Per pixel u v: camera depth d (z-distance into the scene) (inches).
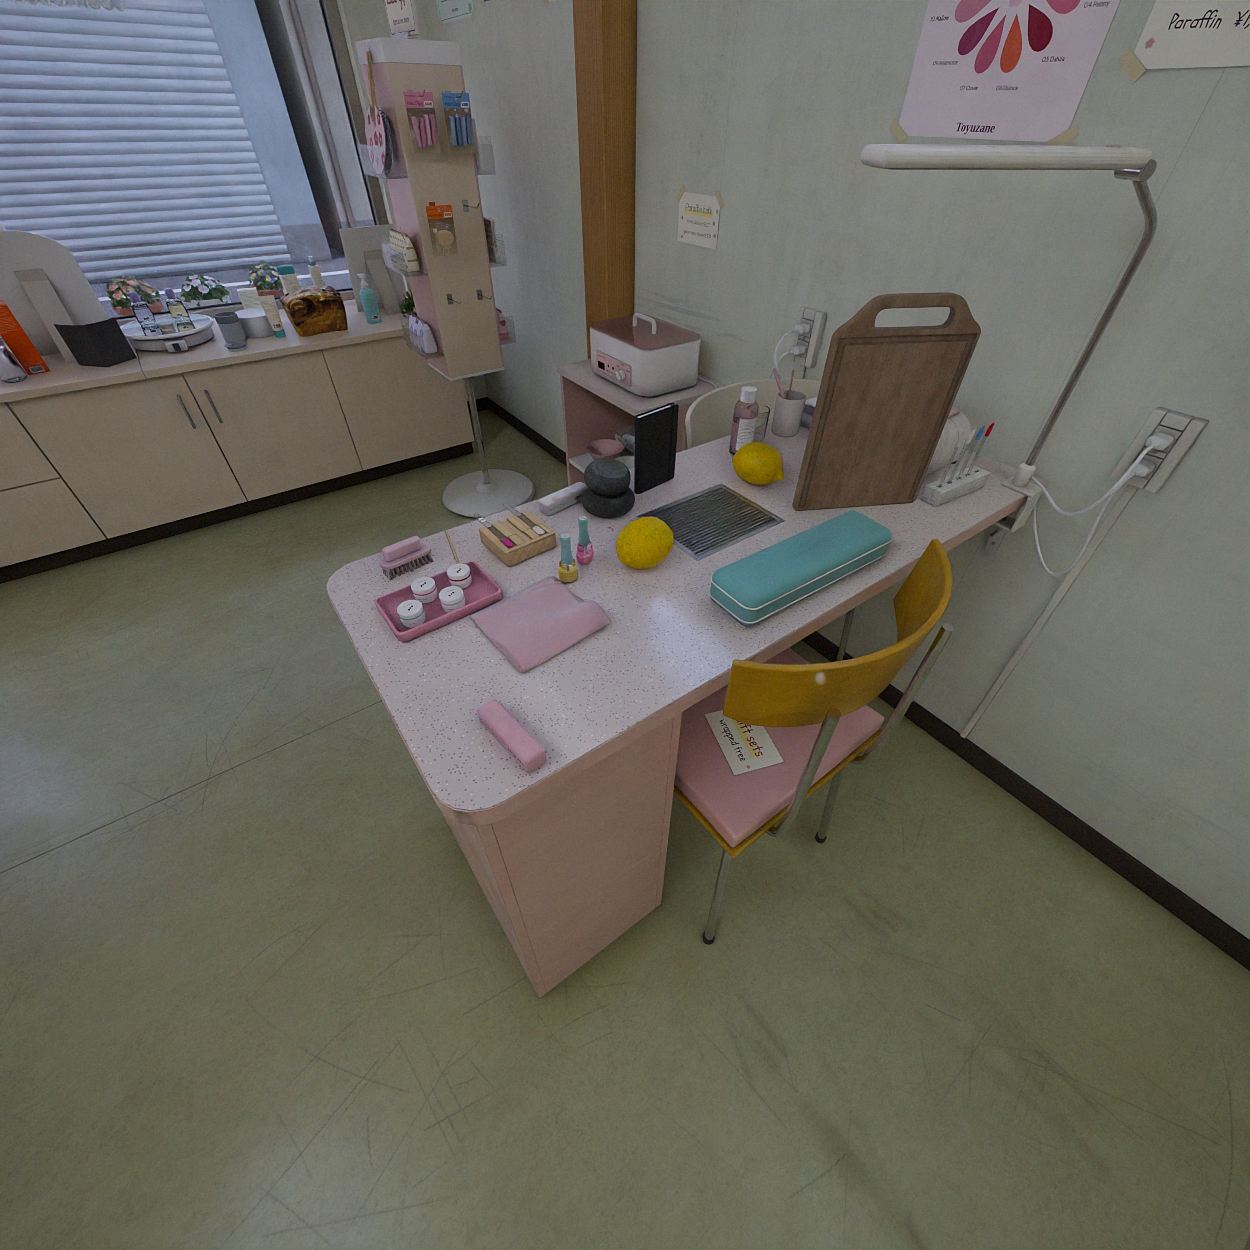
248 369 79.16
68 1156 35.55
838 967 43.94
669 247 63.20
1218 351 32.55
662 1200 34.45
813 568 30.09
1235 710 38.54
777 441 46.42
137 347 77.28
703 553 34.62
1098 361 37.06
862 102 42.14
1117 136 32.40
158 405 75.53
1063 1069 39.42
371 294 86.58
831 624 66.12
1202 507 35.78
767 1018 41.41
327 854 50.03
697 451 44.88
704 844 51.15
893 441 35.76
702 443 50.46
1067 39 32.41
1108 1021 41.54
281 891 47.63
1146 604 40.25
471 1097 37.91
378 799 54.04
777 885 48.53
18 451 70.02
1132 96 31.35
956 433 41.52
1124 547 39.96
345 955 44.12
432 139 60.66
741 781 35.71
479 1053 39.67
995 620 49.78
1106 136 32.75
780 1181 35.12
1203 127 29.79
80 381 69.31
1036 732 50.84
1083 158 26.74
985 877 49.26
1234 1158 36.16
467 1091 38.13
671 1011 41.66
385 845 50.70
